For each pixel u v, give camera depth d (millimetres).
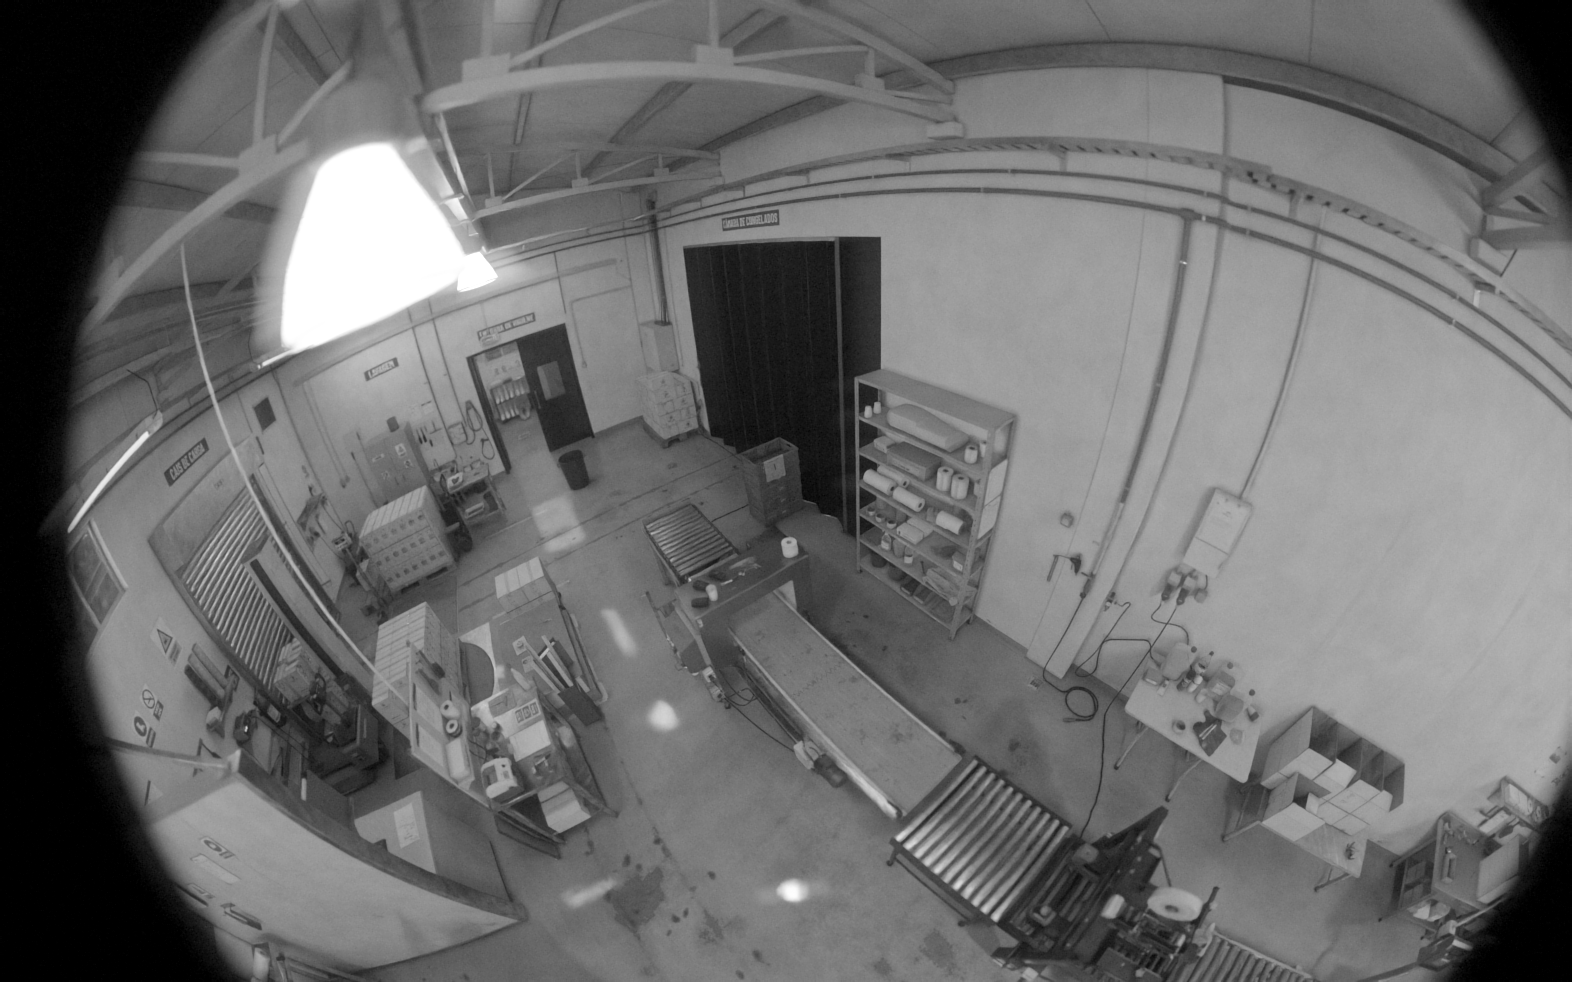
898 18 1504
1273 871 1348
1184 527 2305
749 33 1585
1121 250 1900
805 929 1841
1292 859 1335
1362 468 1247
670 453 7116
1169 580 2423
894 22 1551
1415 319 761
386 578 3801
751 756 2963
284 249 1575
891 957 1659
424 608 3020
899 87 2260
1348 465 1320
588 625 4009
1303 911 900
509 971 1098
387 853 834
